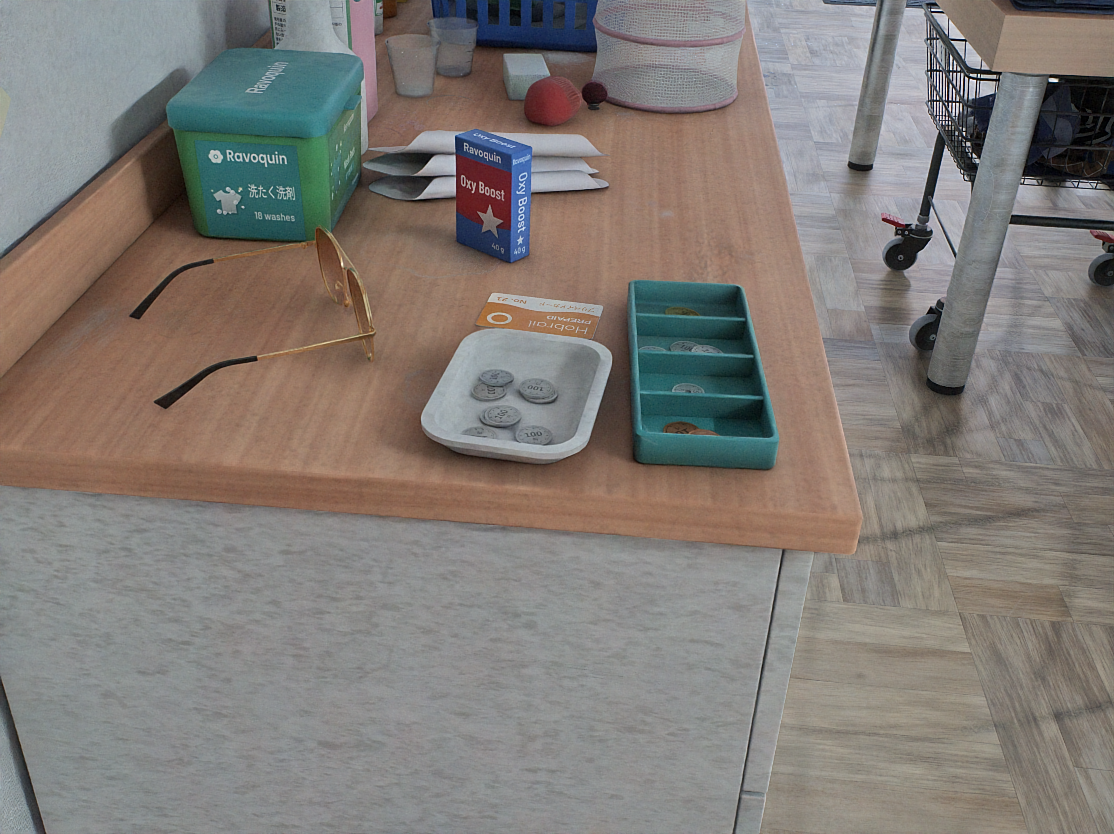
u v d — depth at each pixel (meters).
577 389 0.756
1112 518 2.097
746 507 0.660
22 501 0.715
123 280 0.871
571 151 1.019
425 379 0.765
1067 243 3.145
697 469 0.689
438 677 0.765
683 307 0.853
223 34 1.153
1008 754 1.622
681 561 0.696
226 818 0.860
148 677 0.788
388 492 0.675
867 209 3.305
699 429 0.712
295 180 0.903
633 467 0.688
